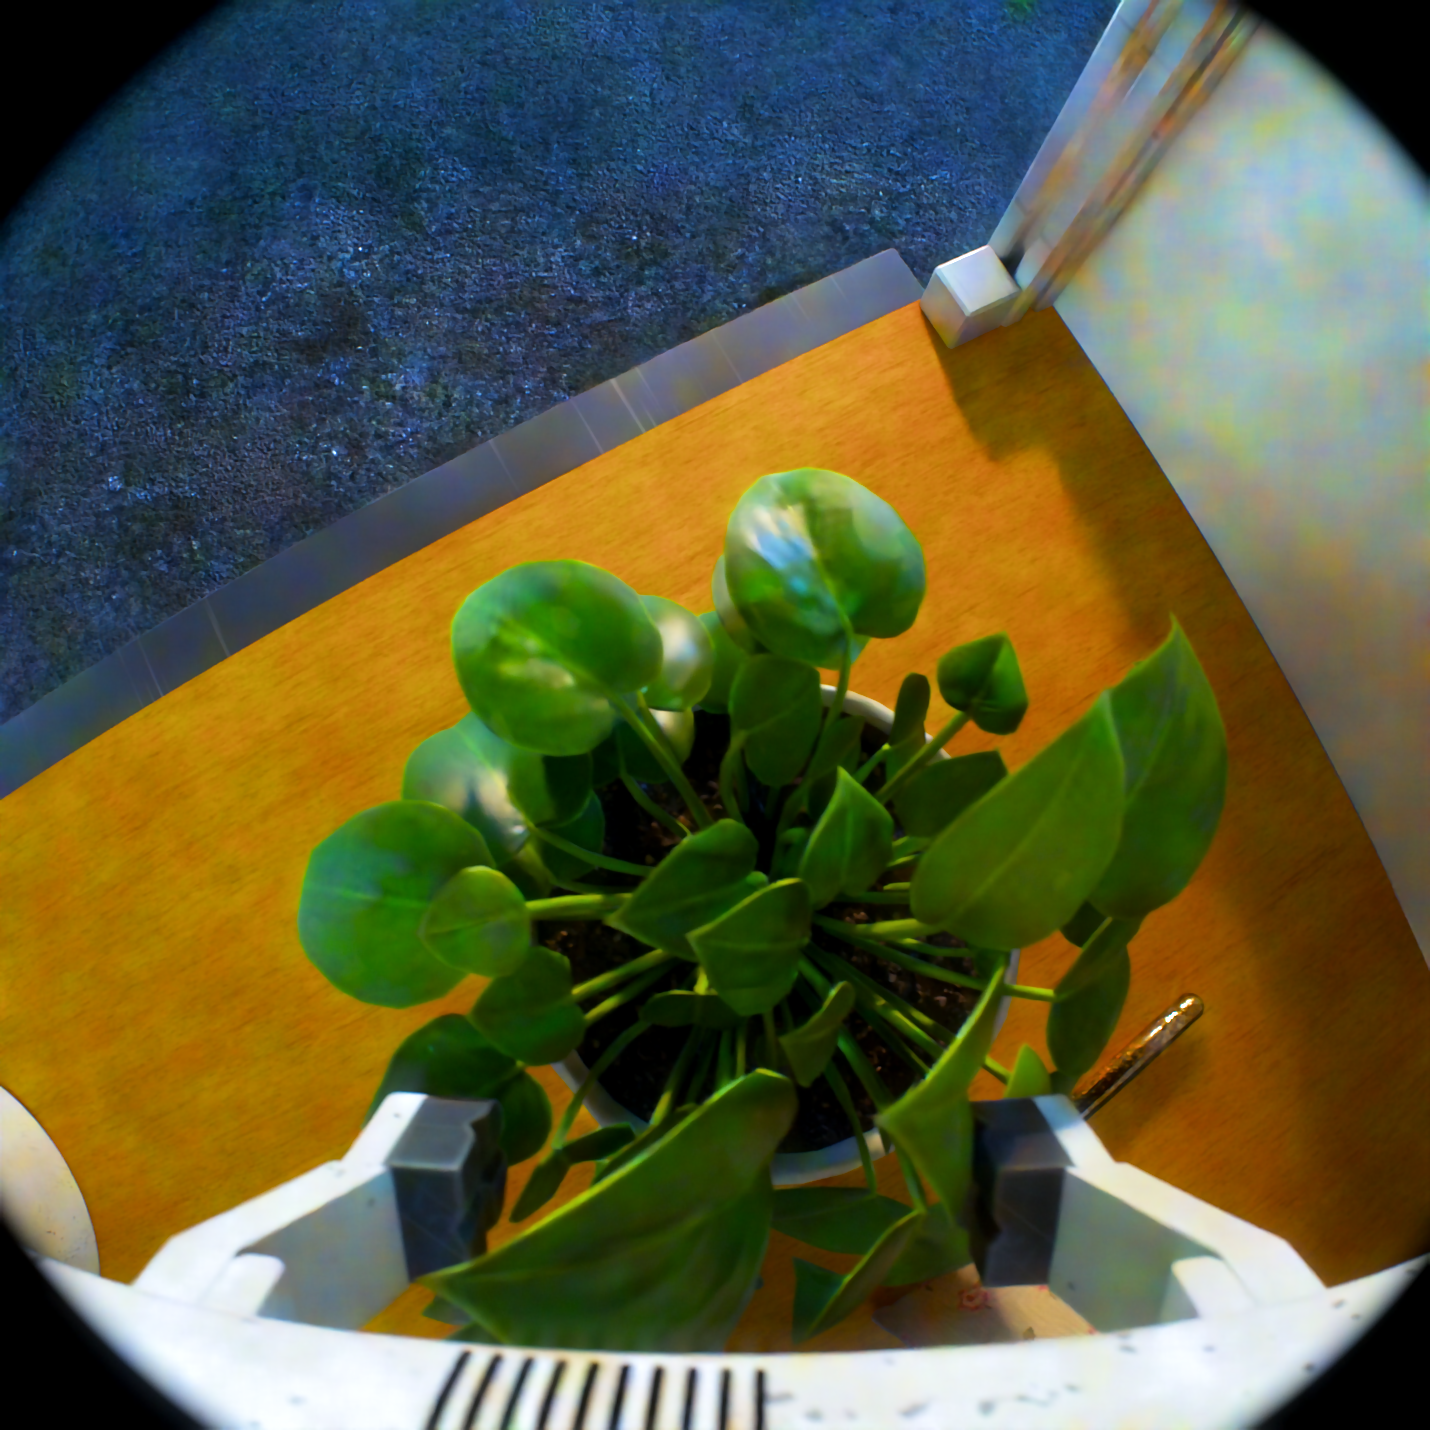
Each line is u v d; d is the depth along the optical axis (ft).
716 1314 0.279
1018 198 0.929
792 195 3.790
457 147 3.710
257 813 0.965
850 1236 0.504
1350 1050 1.023
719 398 1.065
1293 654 1.038
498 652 0.419
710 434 1.058
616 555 1.031
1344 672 0.967
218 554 3.409
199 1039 0.928
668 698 0.480
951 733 0.440
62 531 3.369
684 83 3.834
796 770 0.434
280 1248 0.233
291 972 0.946
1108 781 0.318
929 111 3.911
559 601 0.421
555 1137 0.403
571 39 3.829
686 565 1.036
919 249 3.801
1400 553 0.805
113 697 0.976
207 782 0.964
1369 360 0.721
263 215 3.606
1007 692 0.431
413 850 0.391
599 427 1.059
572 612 0.418
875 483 1.065
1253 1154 0.998
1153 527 1.087
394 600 1.006
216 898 0.949
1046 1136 0.295
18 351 3.448
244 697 0.979
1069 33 4.062
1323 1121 1.009
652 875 0.352
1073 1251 0.271
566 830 0.548
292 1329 0.170
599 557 1.029
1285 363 0.819
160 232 3.564
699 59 3.859
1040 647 1.055
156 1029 0.925
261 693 0.981
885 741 0.673
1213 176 0.764
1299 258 0.730
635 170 3.752
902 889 0.627
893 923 0.384
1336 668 0.977
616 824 0.647
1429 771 0.903
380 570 1.019
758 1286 0.510
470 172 3.697
